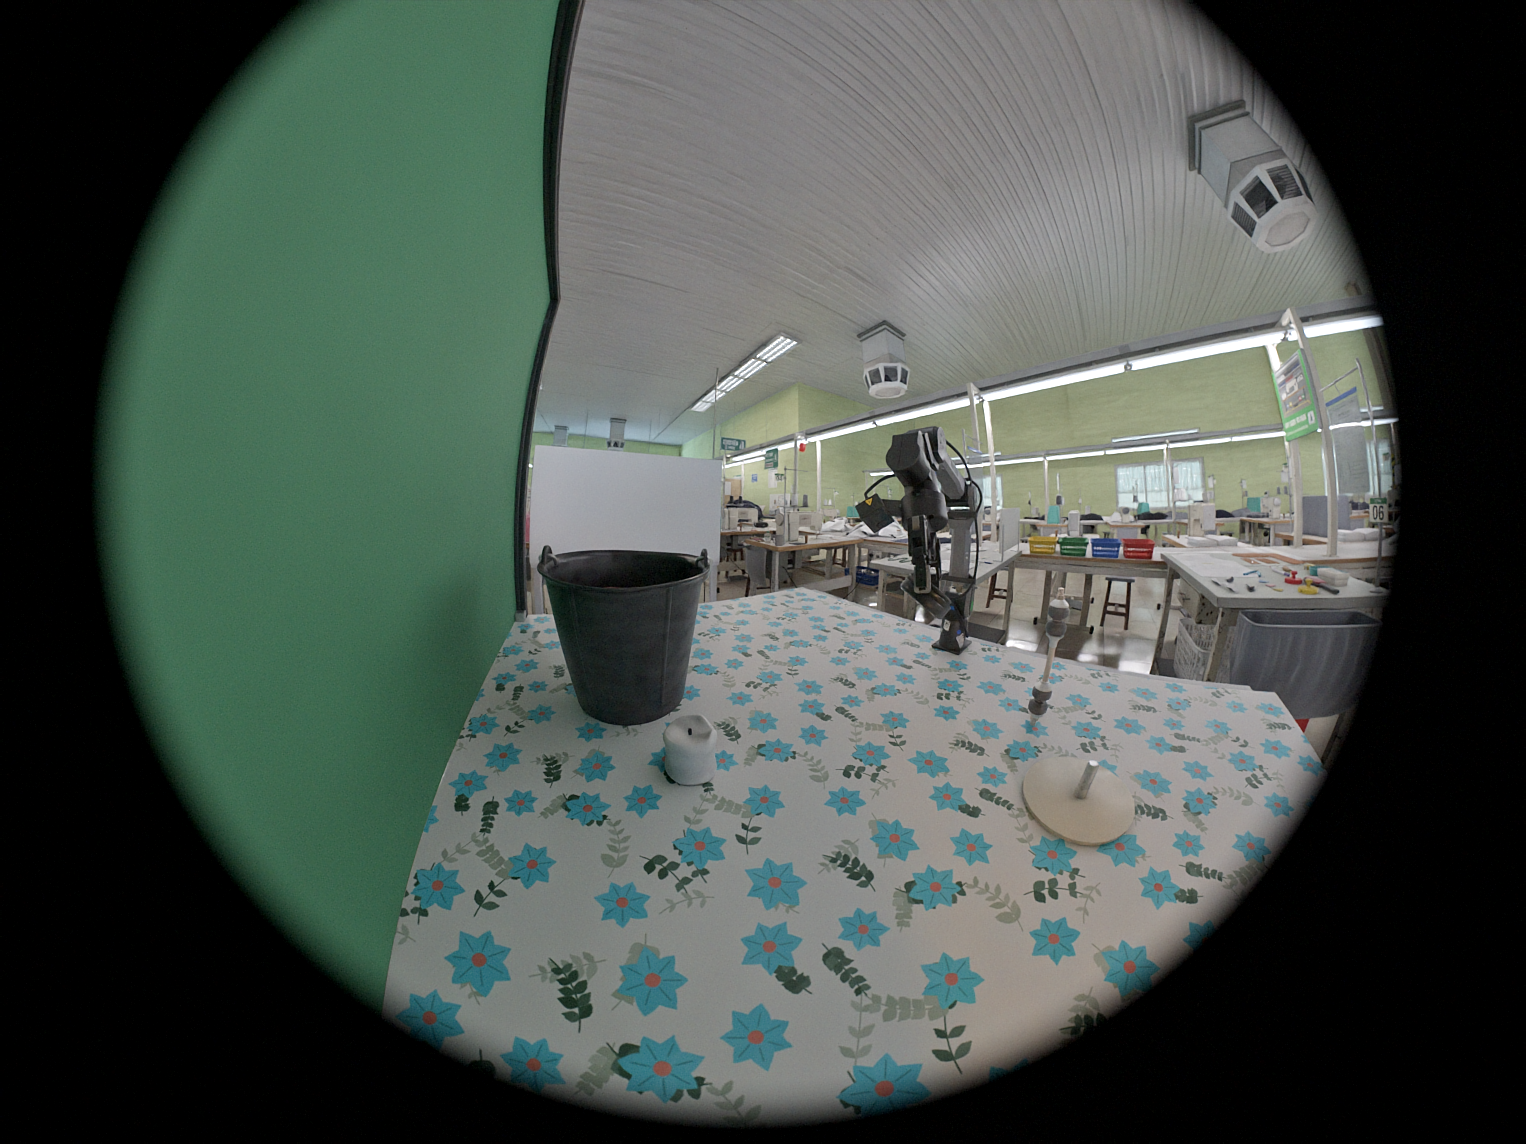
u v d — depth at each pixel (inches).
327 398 3.89
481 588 17.55
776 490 359.25
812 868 6.00
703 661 24.04
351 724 3.12
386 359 6.32
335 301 3.29
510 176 10.22
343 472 4.88
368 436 6.01
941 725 13.56
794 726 15.51
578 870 4.93
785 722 15.95
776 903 4.59
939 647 23.85
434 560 11.01
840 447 361.64
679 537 65.77
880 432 408.90
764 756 12.89
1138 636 41.07
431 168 4.52
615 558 23.91
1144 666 29.79
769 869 6.08
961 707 14.80
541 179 14.52
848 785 10.33
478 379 15.49
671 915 3.92
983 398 82.07
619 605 14.10
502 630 21.40
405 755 4.90
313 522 3.58
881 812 8.32
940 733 12.86
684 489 67.15
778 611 37.74
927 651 23.80
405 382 7.81
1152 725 5.54
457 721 9.83
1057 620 11.47
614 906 3.85
